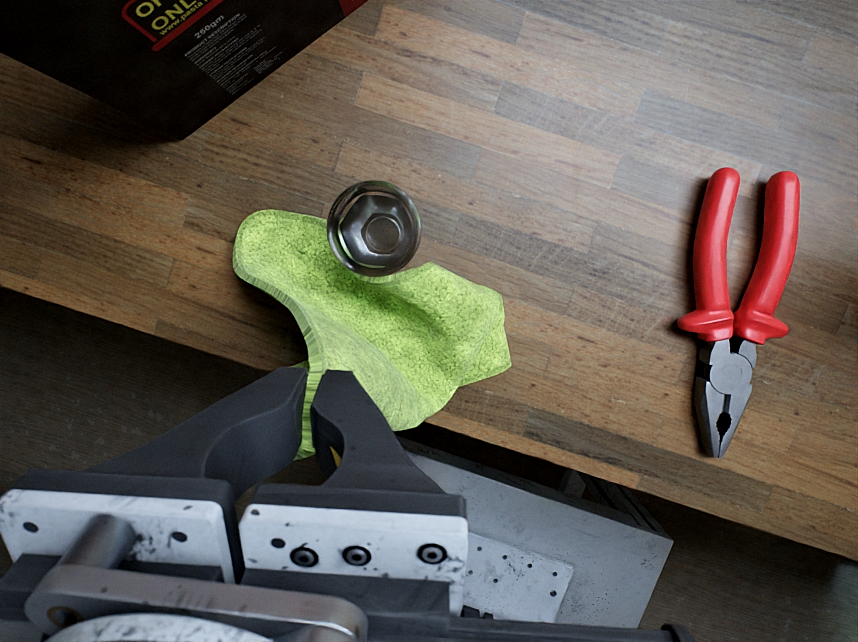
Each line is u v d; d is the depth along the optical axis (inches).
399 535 4.02
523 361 14.36
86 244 14.31
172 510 4.09
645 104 13.54
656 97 13.51
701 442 14.48
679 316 14.12
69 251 14.34
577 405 14.46
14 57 8.33
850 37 13.24
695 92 13.48
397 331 13.94
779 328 13.25
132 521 4.09
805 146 13.55
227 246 14.22
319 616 3.47
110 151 14.01
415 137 13.78
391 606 4.02
